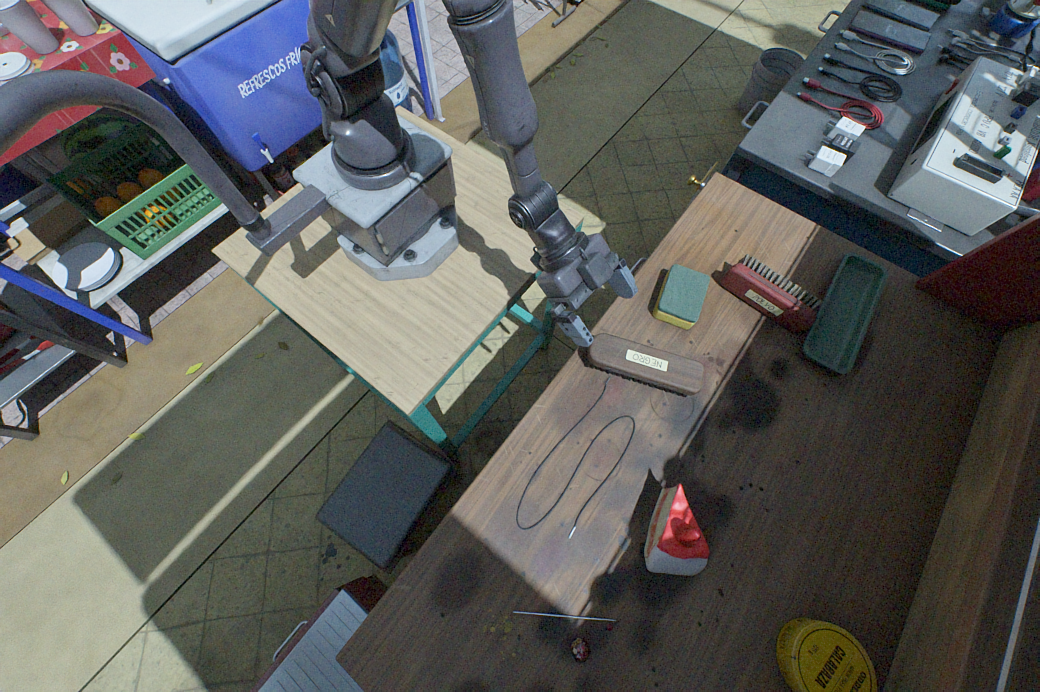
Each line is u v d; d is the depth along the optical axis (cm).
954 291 64.2
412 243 73.4
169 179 122.8
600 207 170.5
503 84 34.2
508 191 84.2
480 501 54.0
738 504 54.1
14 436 126.3
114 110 151.1
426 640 48.0
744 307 65.7
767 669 47.1
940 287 65.0
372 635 48.1
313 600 114.7
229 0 107.5
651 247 162.7
